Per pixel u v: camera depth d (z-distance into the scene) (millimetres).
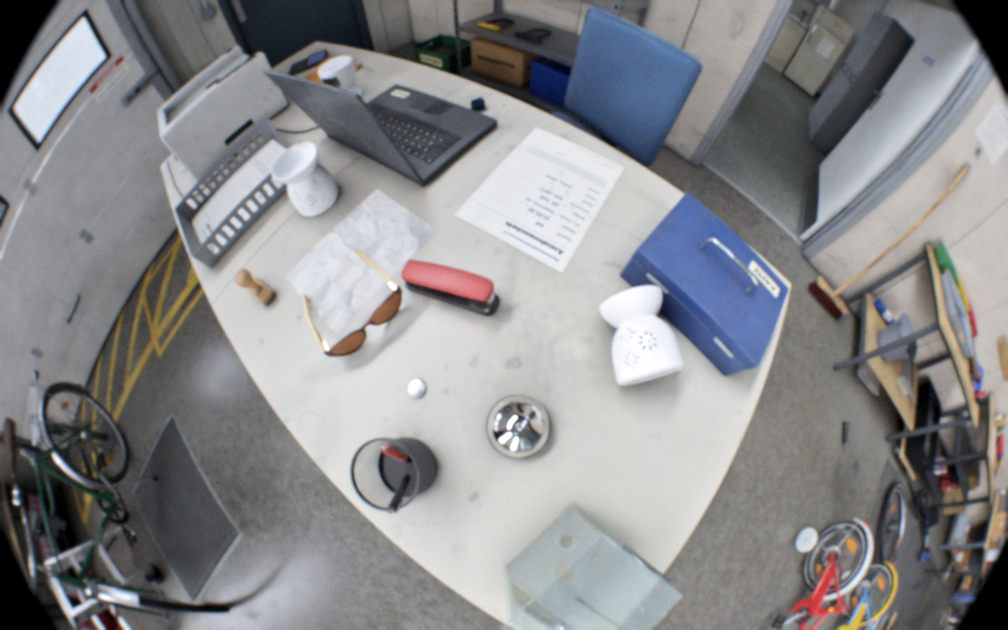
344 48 813
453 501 381
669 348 363
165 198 1243
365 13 1629
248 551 875
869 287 1130
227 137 579
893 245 816
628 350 381
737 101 1153
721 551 941
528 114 642
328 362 441
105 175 736
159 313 1235
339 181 565
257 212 526
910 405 885
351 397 424
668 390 439
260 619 747
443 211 537
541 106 1631
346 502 1008
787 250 1478
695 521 368
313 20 1397
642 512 377
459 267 499
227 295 474
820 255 1364
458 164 579
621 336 398
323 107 417
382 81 703
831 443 1075
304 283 484
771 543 926
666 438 414
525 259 507
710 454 404
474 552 357
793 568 856
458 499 383
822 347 1265
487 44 1489
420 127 597
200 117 471
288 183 444
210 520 896
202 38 838
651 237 431
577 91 976
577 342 462
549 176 571
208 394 1107
